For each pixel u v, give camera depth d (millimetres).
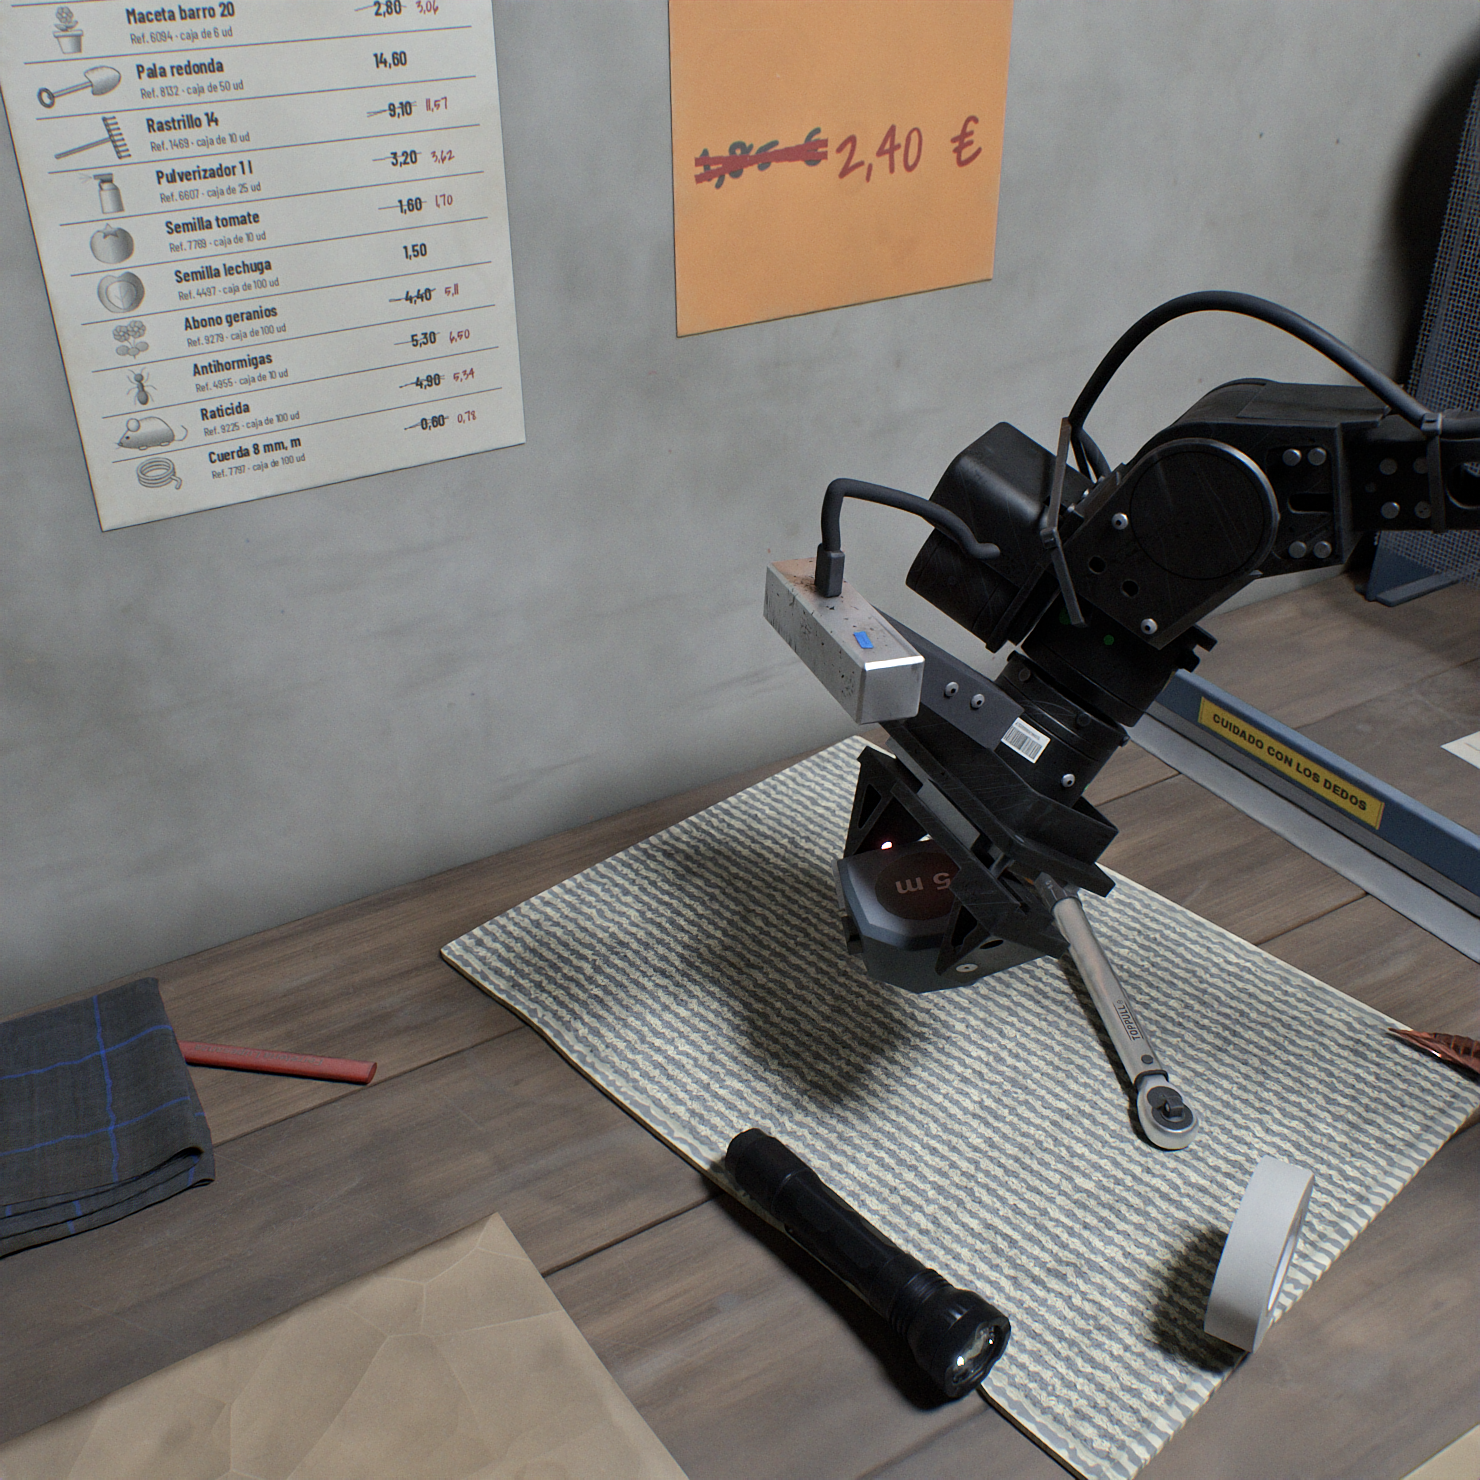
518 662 878
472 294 767
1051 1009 799
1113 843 930
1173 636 601
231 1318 647
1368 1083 754
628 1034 784
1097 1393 611
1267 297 1061
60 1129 725
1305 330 546
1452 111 1074
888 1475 587
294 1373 623
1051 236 940
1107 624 629
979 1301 608
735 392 872
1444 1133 726
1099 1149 718
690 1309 651
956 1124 732
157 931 834
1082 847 652
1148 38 912
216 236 694
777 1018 794
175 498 736
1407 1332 640
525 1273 664
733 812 950
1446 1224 687
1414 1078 756
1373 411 546
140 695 770
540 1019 794
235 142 681
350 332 744
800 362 886
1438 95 1060
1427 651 1130
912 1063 766
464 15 707
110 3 633
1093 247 961
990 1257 667
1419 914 869
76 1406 612
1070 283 965
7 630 723
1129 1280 656
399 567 813
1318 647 1135
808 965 829
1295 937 856
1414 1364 627
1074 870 640
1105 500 583
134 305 689
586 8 734
